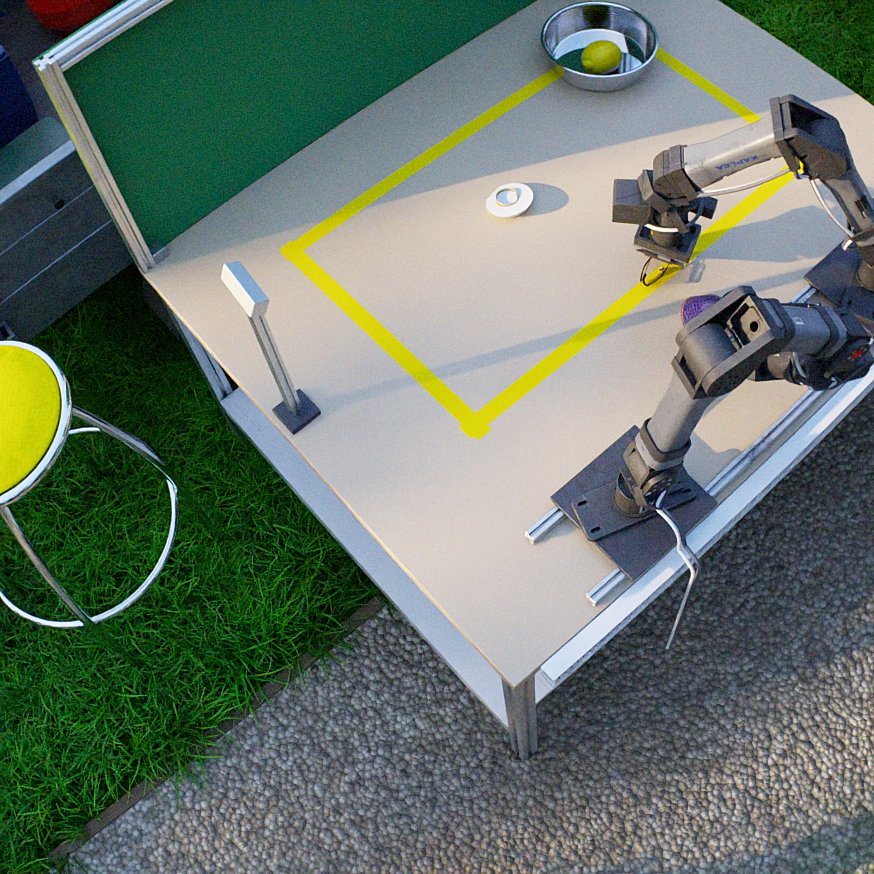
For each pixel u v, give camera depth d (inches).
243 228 80.39
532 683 67.57
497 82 84.65
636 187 67.62
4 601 87.58
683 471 66.41
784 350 54.06
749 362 51.97
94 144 67.36
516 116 82.73
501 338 73.68
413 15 80.59
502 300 75.04
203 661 93.59
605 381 71.40
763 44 84.35
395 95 85.07
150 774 90.02
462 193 79.68
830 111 80.38
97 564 98.61
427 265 77.02
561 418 70.52
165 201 77.35
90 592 98.19
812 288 72.28
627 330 72.97
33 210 82.70
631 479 63.72
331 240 78.94
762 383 70.14
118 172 72.14
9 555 101.24
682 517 65.49
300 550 98.65
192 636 95.64
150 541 99.10
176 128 72.97
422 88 85.14
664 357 71.76
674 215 67.18
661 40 85.38
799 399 68.44
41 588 98.11
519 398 71.48
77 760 91.25
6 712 93.21
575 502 66.26
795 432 68.55
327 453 71.14
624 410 70.31
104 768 90.46
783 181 77.51
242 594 96.85
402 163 81.62
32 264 86.67
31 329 91.79
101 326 111.25
